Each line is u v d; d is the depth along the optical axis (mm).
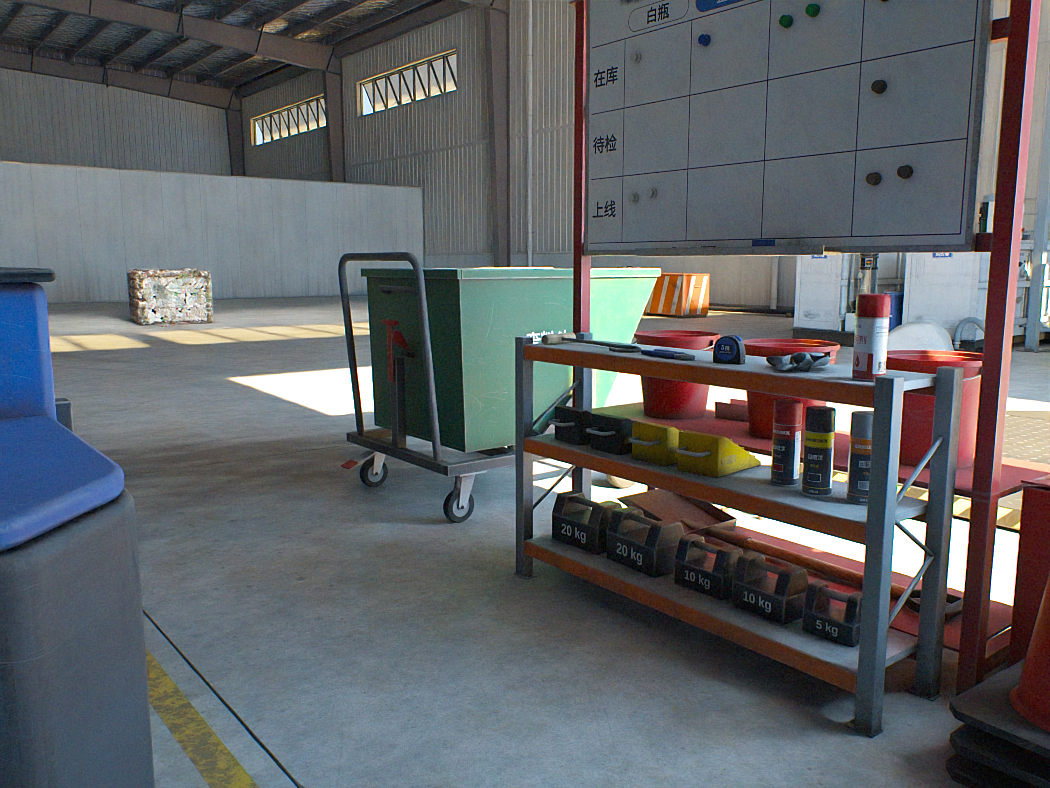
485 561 2831
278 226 23723
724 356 2079
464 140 24452
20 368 1306
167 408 5795
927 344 8094
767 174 2176
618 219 2601
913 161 1882
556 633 2282
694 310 15205
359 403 3632
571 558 2503
